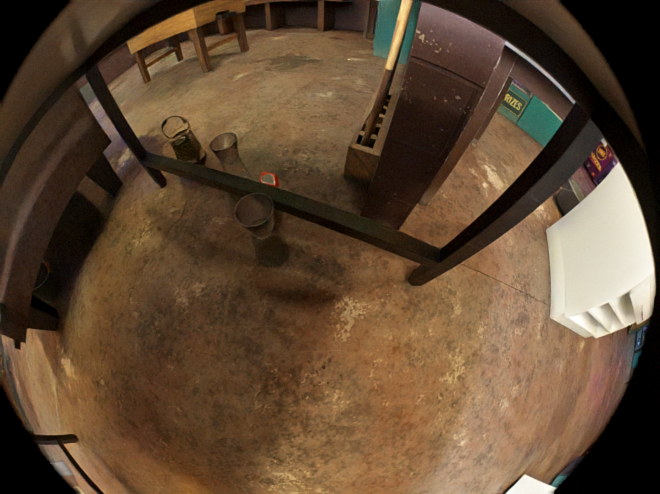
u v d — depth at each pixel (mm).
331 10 2050
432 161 440
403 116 376
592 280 357
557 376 452
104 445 305
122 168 990
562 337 545
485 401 502
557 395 393
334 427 516
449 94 283
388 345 630
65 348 495
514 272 724
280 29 2438
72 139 428
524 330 606
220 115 1138
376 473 421
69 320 571
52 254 721
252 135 1032
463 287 705
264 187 604
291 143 998
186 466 390
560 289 591
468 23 142
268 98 1206
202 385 558
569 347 504
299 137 1018
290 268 738
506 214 275
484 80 218
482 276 721
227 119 1112
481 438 424
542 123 1113
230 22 2431
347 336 645
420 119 363
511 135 1244
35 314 348
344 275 729
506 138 1199
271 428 510
